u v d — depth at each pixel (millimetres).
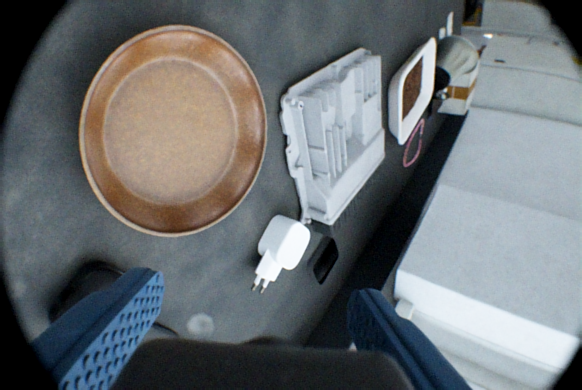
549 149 917
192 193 226
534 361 444
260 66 251
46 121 133
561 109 1024
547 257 477
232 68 209
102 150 158
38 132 131
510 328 435
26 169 130
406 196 821
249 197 290
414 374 58
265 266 314
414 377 57
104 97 148
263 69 255
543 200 739
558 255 474
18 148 123
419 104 660
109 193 161
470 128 1106
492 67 1108
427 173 889
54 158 142
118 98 159
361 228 624
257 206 305
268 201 318
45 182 141
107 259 184
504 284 457
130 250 198
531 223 545
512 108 1157
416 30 572
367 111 389
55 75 129
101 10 136
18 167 126
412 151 818
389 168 671
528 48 1223
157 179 197
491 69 1116
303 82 296
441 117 1076
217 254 275
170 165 202
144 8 156
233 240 288
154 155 190
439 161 928
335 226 394
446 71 669
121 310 64
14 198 127
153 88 175
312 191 357
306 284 467
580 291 408
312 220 420
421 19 581
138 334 75
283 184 333
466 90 880
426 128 895
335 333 545
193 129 210
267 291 371
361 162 408
